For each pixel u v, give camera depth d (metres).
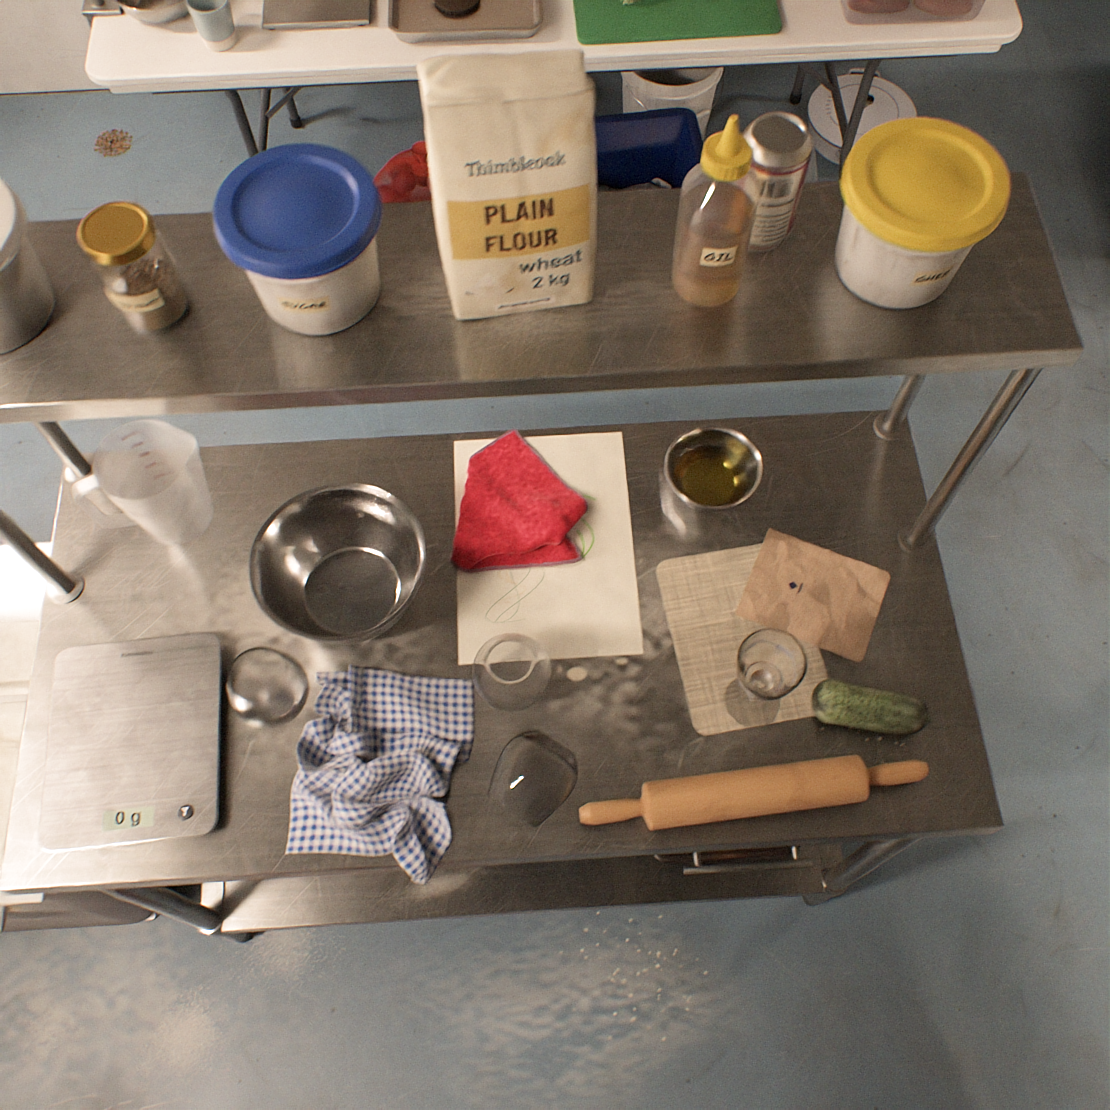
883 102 2.915
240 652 1.403
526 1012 2.049
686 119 2.734
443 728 1.354
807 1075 2.001
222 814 1.314
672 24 2.114
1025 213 1.115
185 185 2.937
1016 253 1.092
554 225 0.954
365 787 1.286
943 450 2.571
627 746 1.347
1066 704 2.302
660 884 1.935
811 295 1.071
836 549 1.462
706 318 1.060
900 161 0.992
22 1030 2.039
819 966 2.081
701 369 1.035
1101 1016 2.041
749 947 2.097
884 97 2.925
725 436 1.489
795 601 1.425
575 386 1.047
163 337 1.053
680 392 2.644
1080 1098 1.983
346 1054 2.019
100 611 1.428
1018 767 2.245
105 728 1.335
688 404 2.629
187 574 1.451
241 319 1.061
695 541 1.468
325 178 0.987
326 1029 2.038
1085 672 2.333
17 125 3.034
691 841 1.297
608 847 1.295
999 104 3.053
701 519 1.483
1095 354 2.687
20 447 2.585
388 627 1.353
